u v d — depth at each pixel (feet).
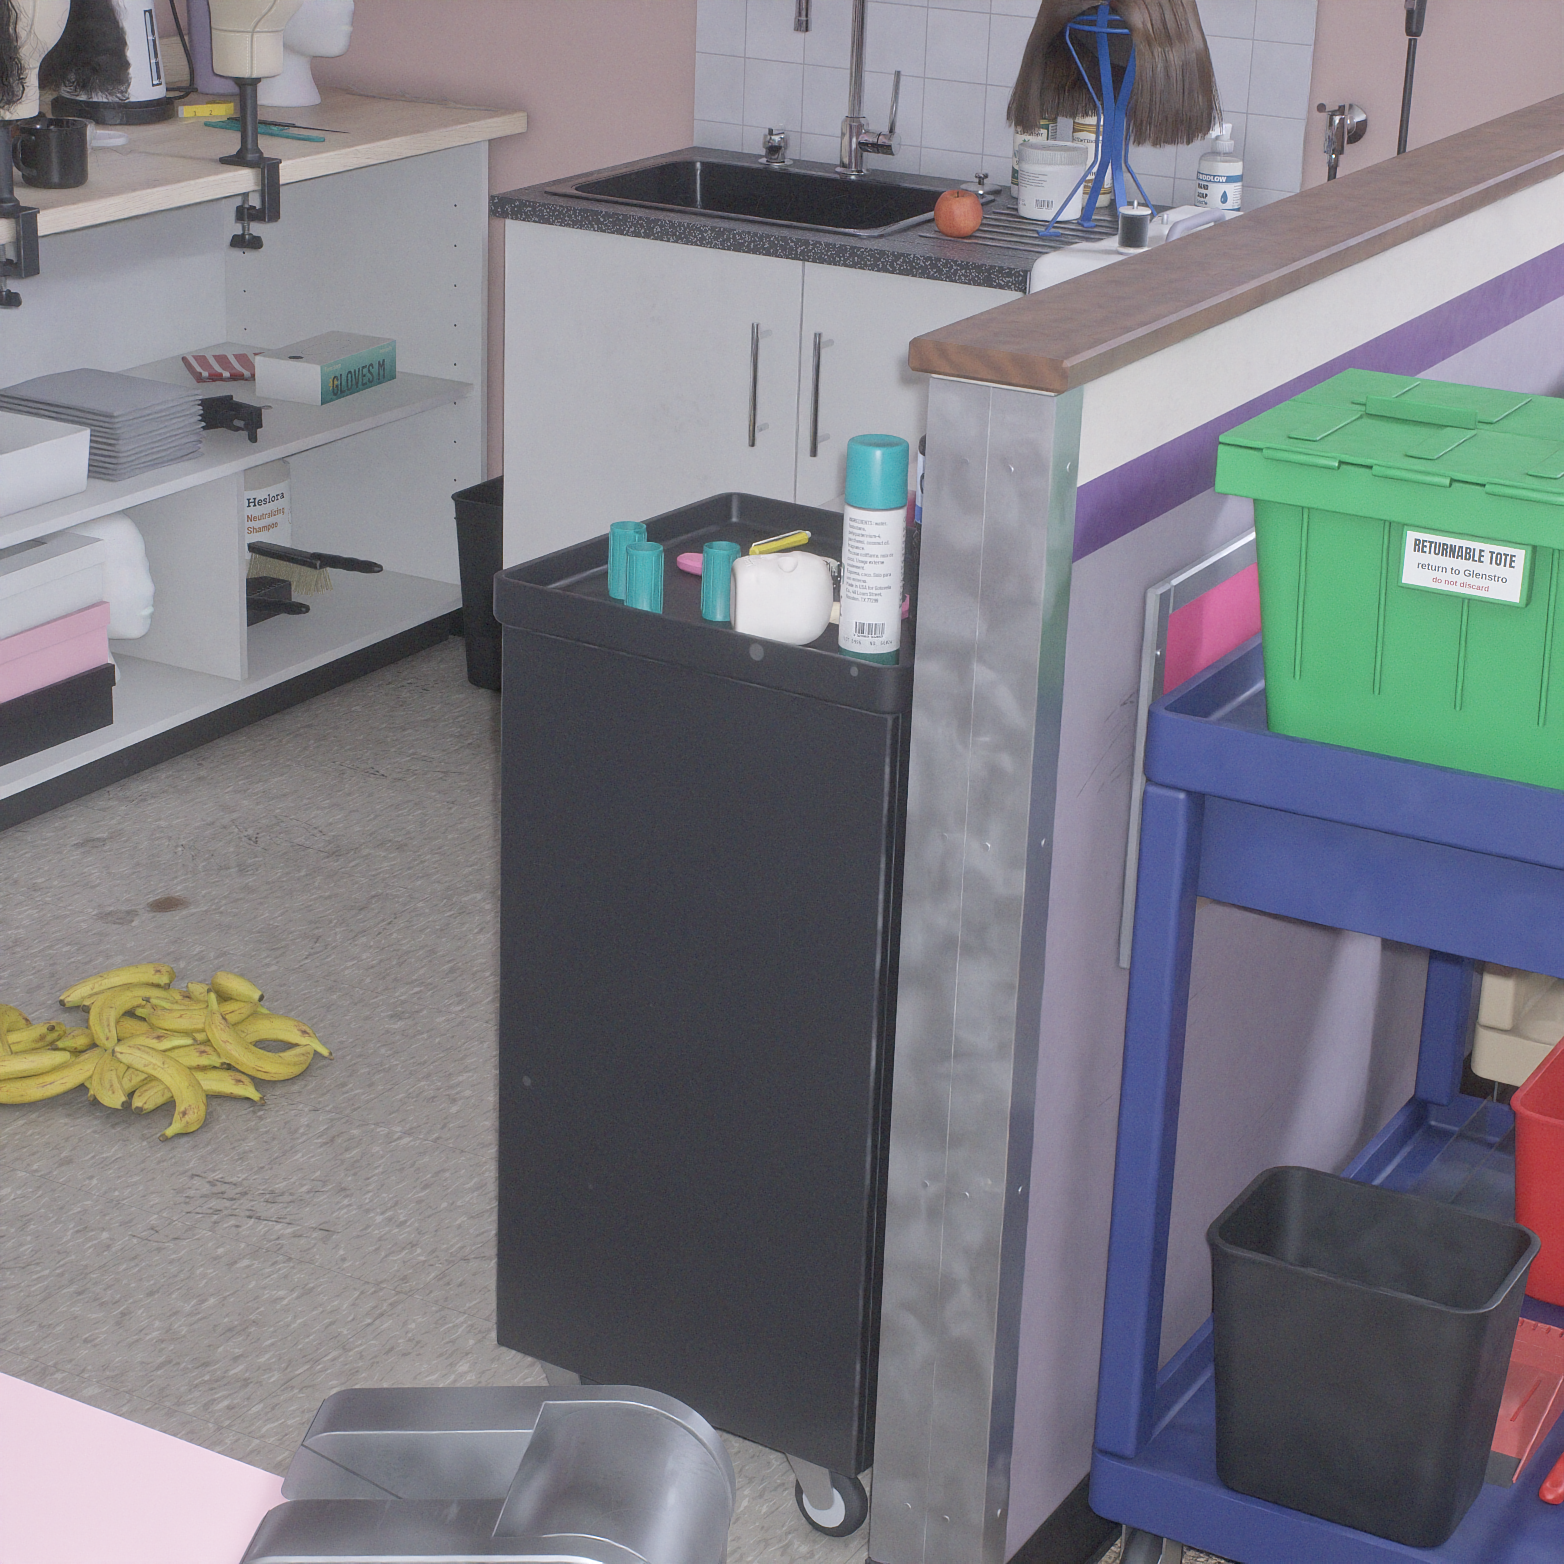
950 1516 9.037
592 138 16.837
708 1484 3.039
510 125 16.847
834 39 15.975
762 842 9.184
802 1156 9.405
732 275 14.596
